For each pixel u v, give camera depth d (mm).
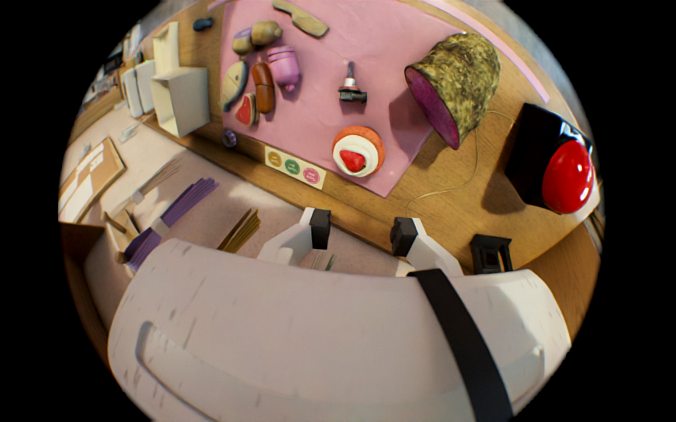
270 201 325
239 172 329
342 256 294
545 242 164
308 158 305
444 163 207
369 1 85
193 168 320
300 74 192
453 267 58
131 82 145
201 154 339
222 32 143
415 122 187
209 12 100
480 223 238
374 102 191
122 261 100
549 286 140
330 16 114
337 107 215
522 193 117
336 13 109
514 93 86
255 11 113
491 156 160
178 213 198
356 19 110
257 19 125
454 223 267
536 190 96
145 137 339
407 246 82
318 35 136
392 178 265
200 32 137
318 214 88
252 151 348
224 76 220
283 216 312
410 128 196
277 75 169
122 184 218
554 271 140
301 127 262
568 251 111
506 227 210
